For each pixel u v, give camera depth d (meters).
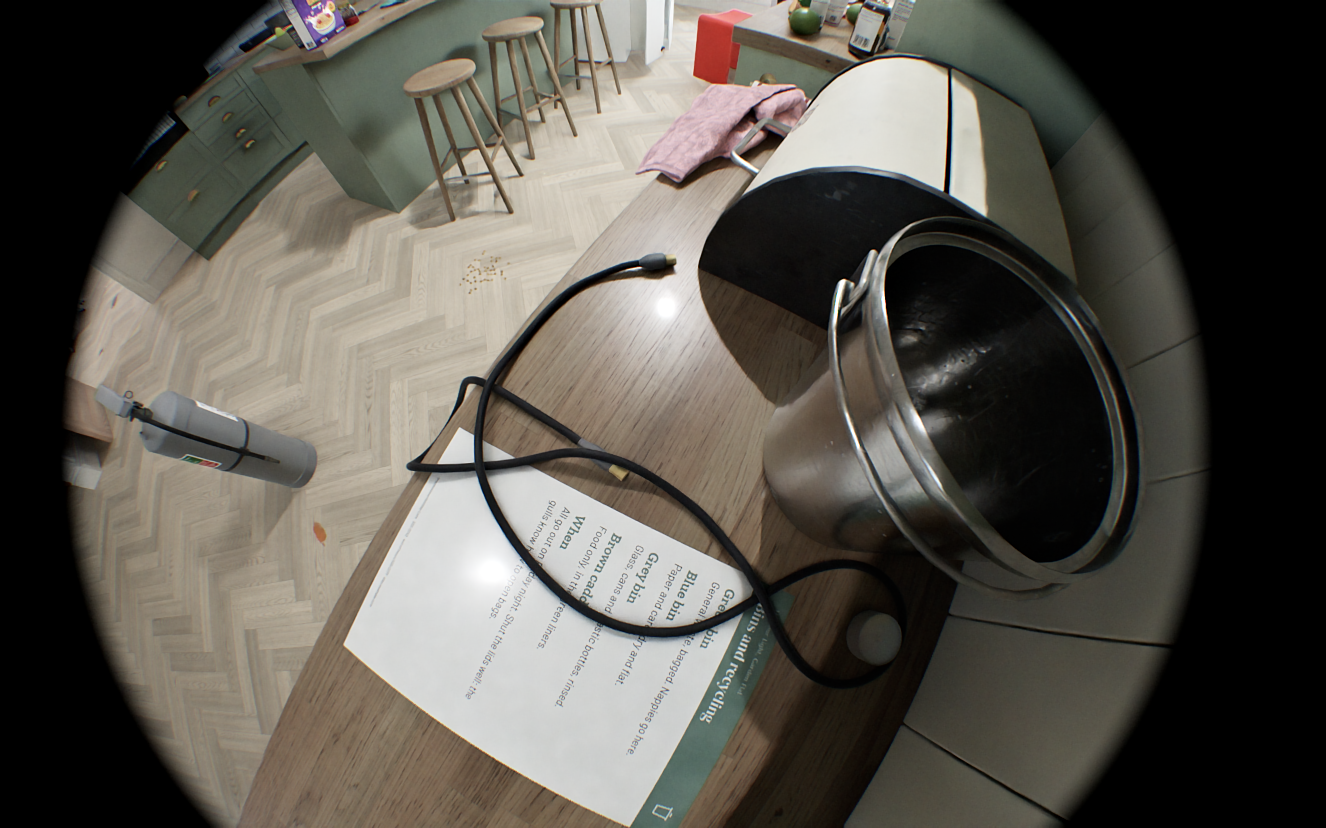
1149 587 0.091
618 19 1.797
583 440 0.262
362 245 1.551
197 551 1.085
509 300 1.393
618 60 2.104
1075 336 0.122
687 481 0.262
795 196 0.205
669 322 0.302
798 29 0.504
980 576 0.212
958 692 0.175
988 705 0.149
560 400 0.282
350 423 1.249
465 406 0.282
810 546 0.246
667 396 0.281
